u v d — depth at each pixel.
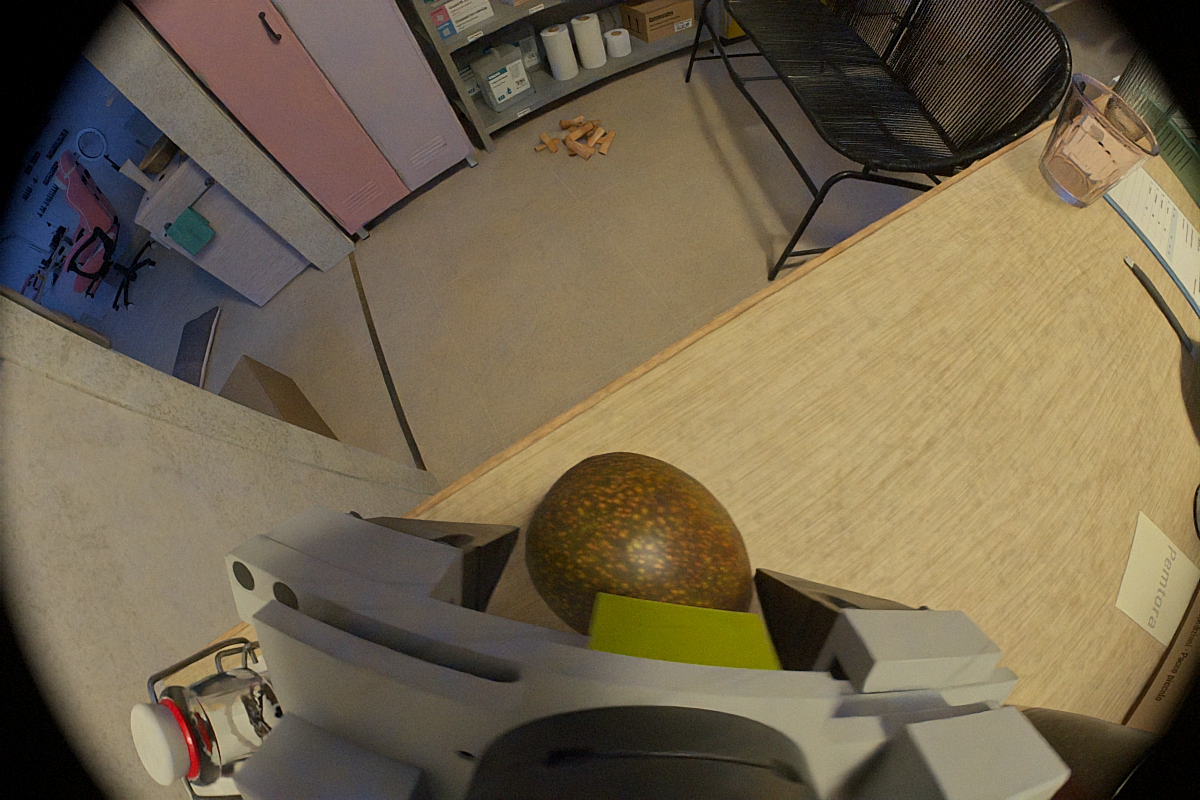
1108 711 0.114
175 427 0.417
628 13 1.449
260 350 1.500
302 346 1.450
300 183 1.156
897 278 0.218
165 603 0.286
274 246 1.393
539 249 1.376
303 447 0.687
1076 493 0.162
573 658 0.052
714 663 0.055
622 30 1.435
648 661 0.054
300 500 0.620
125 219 2.151
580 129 1.439
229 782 0.177
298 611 0.058
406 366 1.326
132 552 0.274
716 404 0.214
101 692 0.159
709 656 0.056
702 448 0.209
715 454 0.207
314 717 0.056
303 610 0.063
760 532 0.193
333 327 1.444
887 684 0.071
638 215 1.357
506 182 1.507
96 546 0.231
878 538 0.182
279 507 0.561
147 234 2.385
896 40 0.864
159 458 0.369
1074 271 0.198
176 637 0.277
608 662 0.052
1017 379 0.189
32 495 0.171
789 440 0.203
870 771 0.051
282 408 1.103
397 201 1.472
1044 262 0.204
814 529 0.189
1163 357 0.164
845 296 0.220
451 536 0.111
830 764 0.051
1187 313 0.164
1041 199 0.218
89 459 0.259
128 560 0.265
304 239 1.361
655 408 0.219
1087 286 0.193
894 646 0.075
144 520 0.309
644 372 0.227
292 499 0.602
